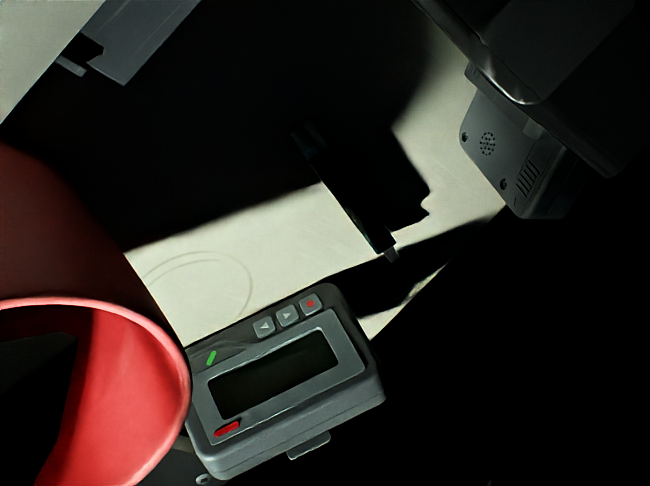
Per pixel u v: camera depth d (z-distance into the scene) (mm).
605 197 2003
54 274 267
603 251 2120
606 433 2673
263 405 409
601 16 199
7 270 264
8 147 329
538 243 2015
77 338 74
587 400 2513
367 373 408
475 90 406
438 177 430
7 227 282
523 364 2286
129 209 378
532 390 2285
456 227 456
